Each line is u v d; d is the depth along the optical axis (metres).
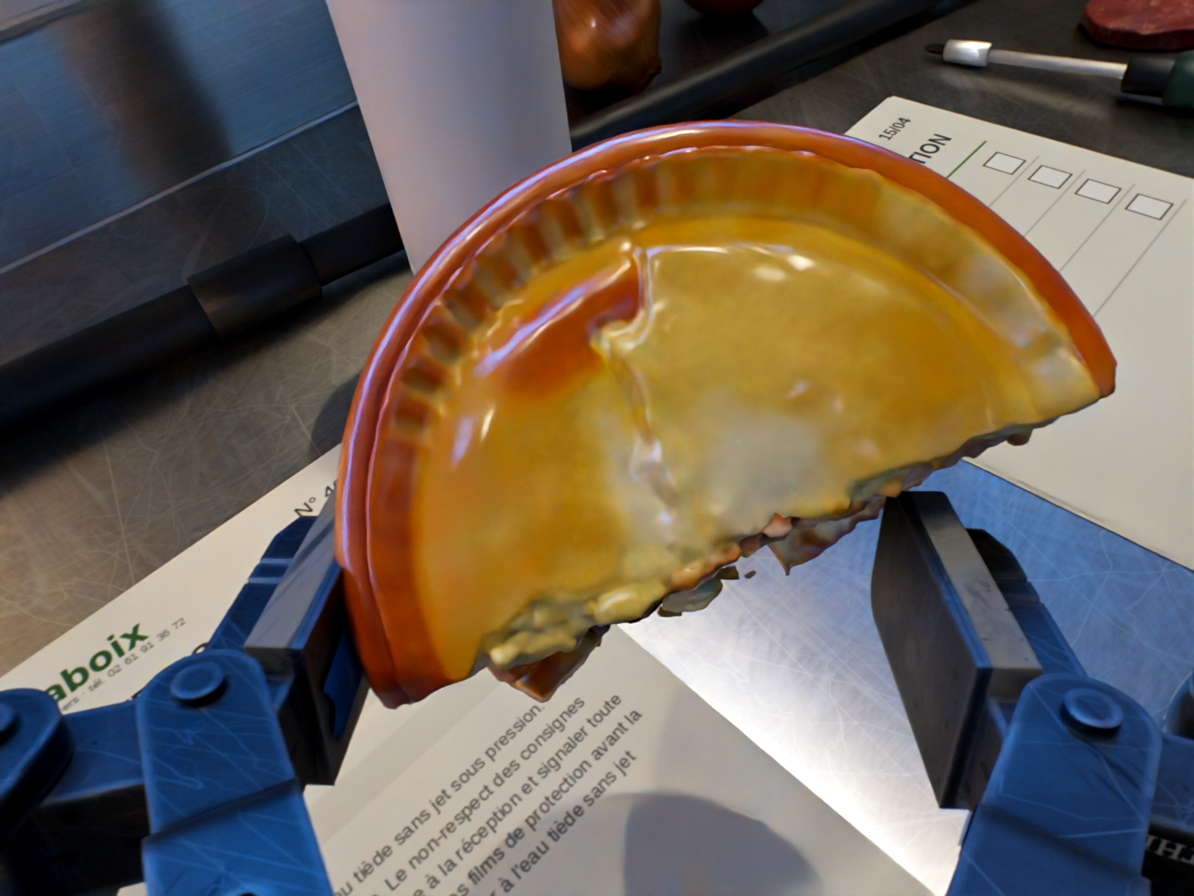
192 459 0.356
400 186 0.297
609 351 0.113
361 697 0.116
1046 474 0.304
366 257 0.413
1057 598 0.274
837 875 0.227
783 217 0.115
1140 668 0.256
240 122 0.506
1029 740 0.081
